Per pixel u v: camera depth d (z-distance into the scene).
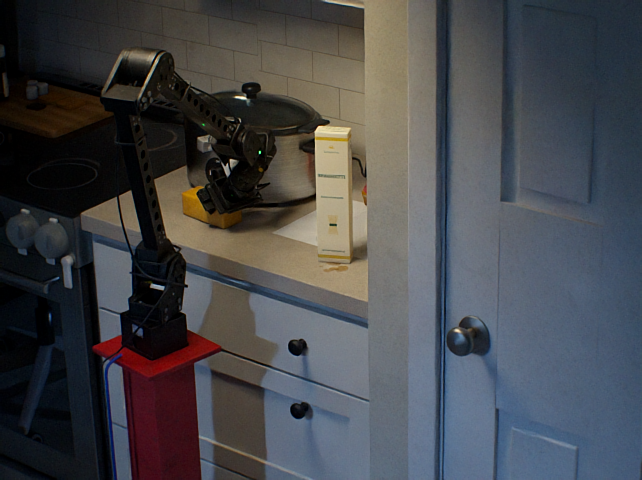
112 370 3.749
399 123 2.956
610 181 2.724
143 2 4.171
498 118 2.821
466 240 2.949
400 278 3.072
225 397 3.556
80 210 3.638
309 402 3.393
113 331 3.701
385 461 3.250
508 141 2.838
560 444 2.974
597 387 2.876
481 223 2.917
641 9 2.583
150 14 4.170
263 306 3.383
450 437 3.125
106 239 3.645
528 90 2.770
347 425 3.359
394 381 3.166
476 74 2.819
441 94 2.878
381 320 3.135
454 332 2.961
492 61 2.791
